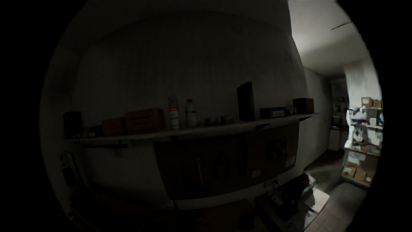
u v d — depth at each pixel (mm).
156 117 473
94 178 539
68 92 337
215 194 729
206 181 707
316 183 1197
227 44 685
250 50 719
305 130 895
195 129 460
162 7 478
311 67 1584
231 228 491
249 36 709
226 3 528
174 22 597
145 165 651
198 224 553
